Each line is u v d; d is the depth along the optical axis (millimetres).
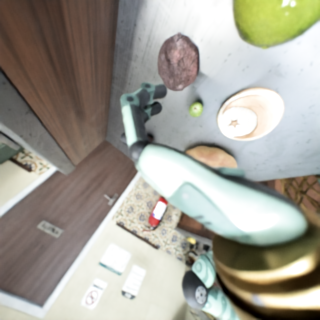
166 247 1583
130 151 70
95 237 1266
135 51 170
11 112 121
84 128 262
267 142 177
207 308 289
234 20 87
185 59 140
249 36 85
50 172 1258
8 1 77
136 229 1478
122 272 1283
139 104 90
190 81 155
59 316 996
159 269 1462
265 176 225
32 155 1231
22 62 102
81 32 126
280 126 154
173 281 1495
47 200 1191
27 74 111
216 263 63
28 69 109
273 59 116
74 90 169
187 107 196
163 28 137
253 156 206
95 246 1244
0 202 1035
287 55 110
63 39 116
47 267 1057
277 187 995
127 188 1588
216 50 130
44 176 1225
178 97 190
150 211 1630
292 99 130
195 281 304
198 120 204
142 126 77
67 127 211
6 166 1119
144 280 1354
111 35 159
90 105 224
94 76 183
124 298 1225
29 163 1201
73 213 1254
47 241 1105
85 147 336
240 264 50
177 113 214
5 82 102
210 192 54
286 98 132
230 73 138
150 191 1720
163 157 60
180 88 168
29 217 1098
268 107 136
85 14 118
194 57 135
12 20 83
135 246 1416
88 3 114
